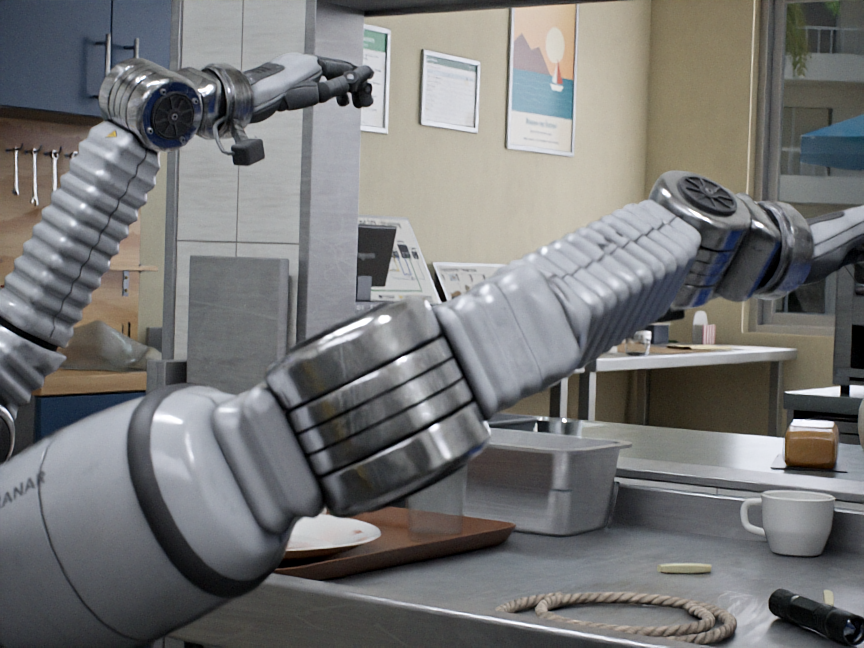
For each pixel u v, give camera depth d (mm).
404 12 2483
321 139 2449
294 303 2456
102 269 1511
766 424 6840
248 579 914
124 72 1504
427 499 2092
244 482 904
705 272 1140
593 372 5567
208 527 885
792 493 1973
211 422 909
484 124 6178
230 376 2474
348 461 879
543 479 1993
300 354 879
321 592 1507
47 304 1486
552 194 6564
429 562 1802
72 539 896
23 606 917
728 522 2038
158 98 1481
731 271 1169
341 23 2473
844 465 2546
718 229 1122
